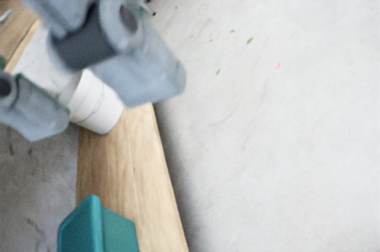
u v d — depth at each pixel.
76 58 0.064
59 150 1.395
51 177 1.235
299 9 1.033
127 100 0.089
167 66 0.082
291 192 0.741
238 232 0.798
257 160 0.872
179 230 0.697
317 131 0.765
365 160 0.627
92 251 0.621
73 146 1.501
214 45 1.338
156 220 0.767
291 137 0.821
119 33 0.059
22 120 0.096
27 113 0.095
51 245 0.994
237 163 0.923
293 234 0.679
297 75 0.905
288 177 0.769
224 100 1.109
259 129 0.922
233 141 0.980
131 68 0.074
